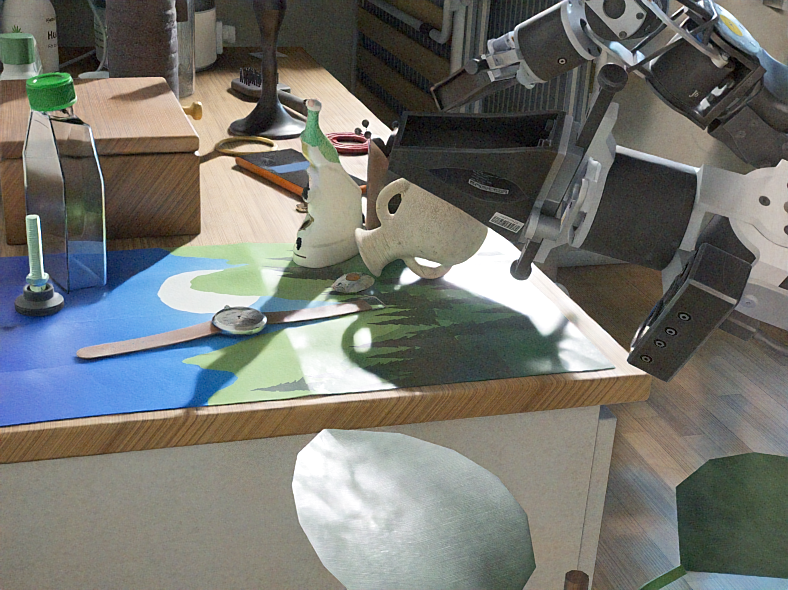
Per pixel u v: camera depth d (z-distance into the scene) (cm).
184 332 77.0
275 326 79.5
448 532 46.5
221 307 82.3
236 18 280.8
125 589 72.2
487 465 76.5
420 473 49.8
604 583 193.3
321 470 49.5
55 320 78.8
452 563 45.2
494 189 56.8
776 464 45.0
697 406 256.6
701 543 39.4
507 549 45.6
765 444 241.7
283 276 88.2
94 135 91.7
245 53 175.1
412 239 85.8
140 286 85.0
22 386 69.3
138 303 82.3
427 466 50.1
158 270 88.4
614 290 320.8
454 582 44.5
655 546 204.3
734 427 248.1
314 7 285.2
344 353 76.1
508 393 73.1
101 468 68.2
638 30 88.8
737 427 248.2
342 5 287.0
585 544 82.3
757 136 92.1
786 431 247.6
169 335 76.6
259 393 70.2
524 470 77.6
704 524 40.3
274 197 107.8
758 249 52.5
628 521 211.4
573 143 52.5
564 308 85.8
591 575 83.8
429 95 229.4
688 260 50.9
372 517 46.9
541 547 80.8
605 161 52.8
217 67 163.9
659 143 329.9
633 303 312.4
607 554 201.2
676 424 248.0
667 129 328.8
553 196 55.3
